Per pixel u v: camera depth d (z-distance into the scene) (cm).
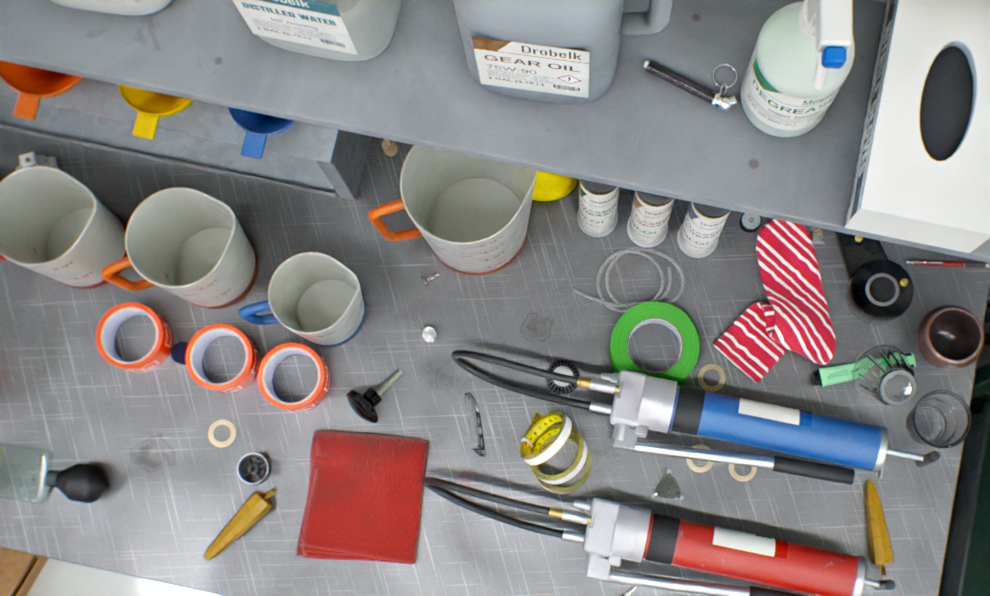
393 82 131.8
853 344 190.1
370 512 185.9
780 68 116.6
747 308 191.0
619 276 191.8
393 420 188.6
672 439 188.0
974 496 240.8
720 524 186.1
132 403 189.1
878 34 132.4
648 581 177.5
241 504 186.8
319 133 173.2
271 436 188.3
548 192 188.3
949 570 248.8
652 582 177.5
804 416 179.5
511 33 114.3
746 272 191.9
